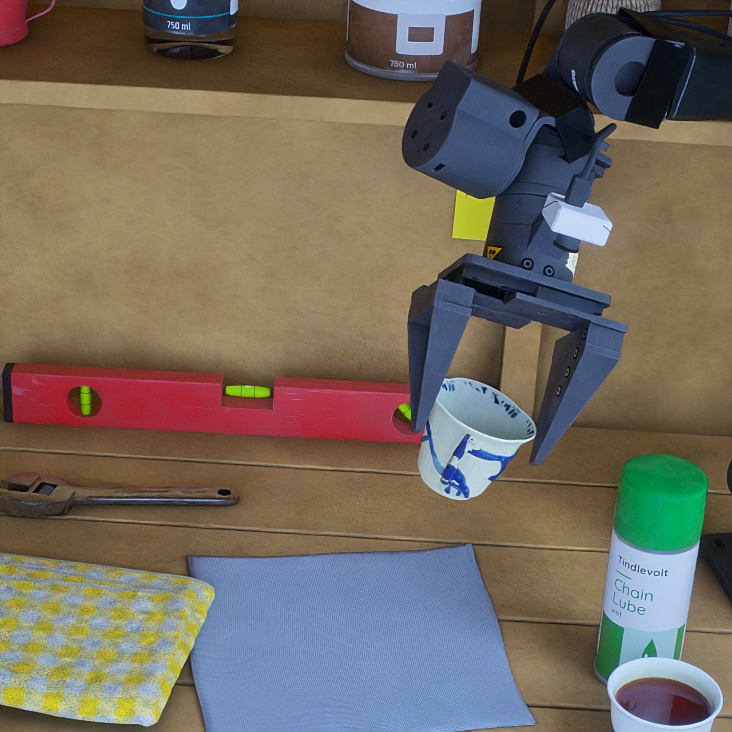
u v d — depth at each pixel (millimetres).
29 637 1367
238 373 1783
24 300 1755
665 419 1789
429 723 1339
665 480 1323
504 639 1441
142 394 1690
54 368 1695
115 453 1666
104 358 1780
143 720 1302
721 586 1522
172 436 1699
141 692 1311
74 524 1557
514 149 1192
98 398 1757
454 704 1360
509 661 1415
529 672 1404
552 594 1500
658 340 1751
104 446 1676
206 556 1519
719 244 1704
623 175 1676
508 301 1200
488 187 1201
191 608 1413
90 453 1666
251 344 1768
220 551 1532
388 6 1428
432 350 1189
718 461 1708
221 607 1456
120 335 1768
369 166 1681
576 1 1456
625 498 1325
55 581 1434
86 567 1470
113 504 1589
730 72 1220
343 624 1445
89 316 1760
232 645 1412
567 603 1489
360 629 1441
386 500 1617
